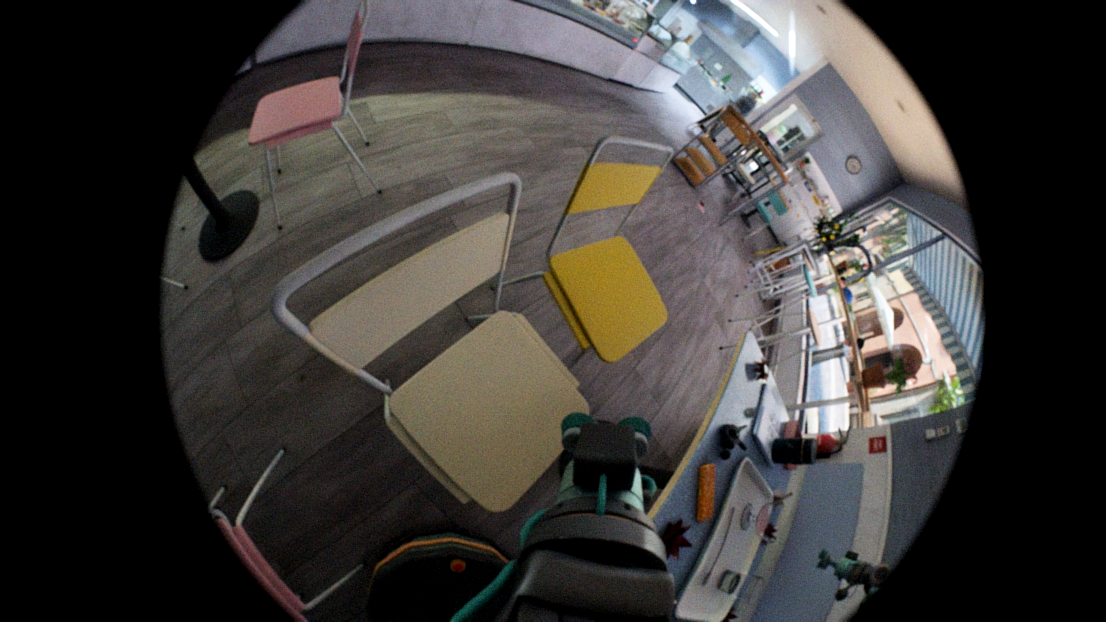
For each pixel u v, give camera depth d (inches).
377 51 45.70
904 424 25.60
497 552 24.80
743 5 102.56
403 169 41.68
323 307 28.94
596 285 31.48
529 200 54.55
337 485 22.61
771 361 86.24
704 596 12.60
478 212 47.37
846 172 111.05
